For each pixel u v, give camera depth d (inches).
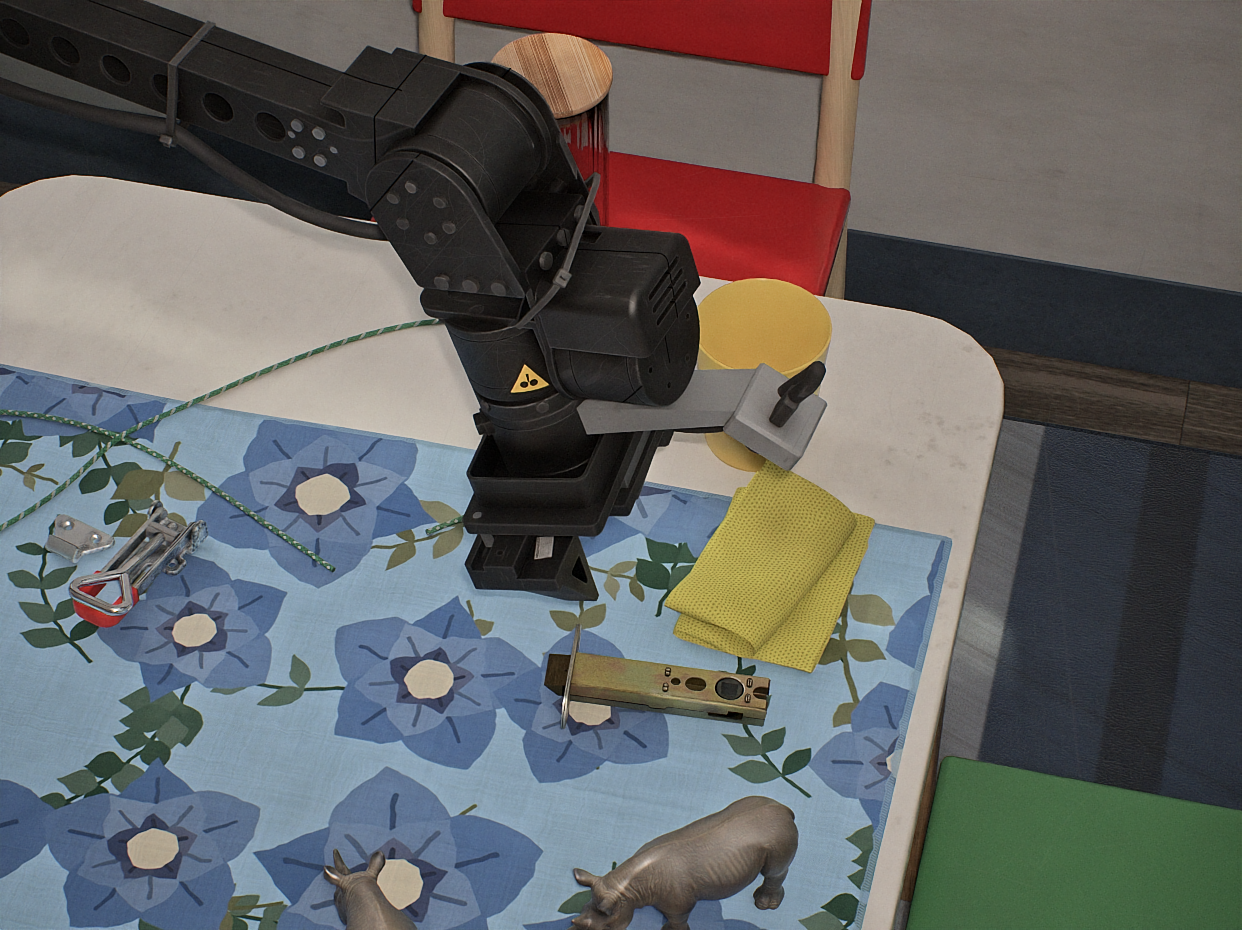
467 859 60.50
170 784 61.72
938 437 68.28
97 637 64.30
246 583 65.31
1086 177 92.78
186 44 55.25
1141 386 97.30
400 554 65.87
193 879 60.16
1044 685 88.82
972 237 95.54
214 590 65.18
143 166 101.60
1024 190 93.71
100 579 64.18
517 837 60.86
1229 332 95.63
